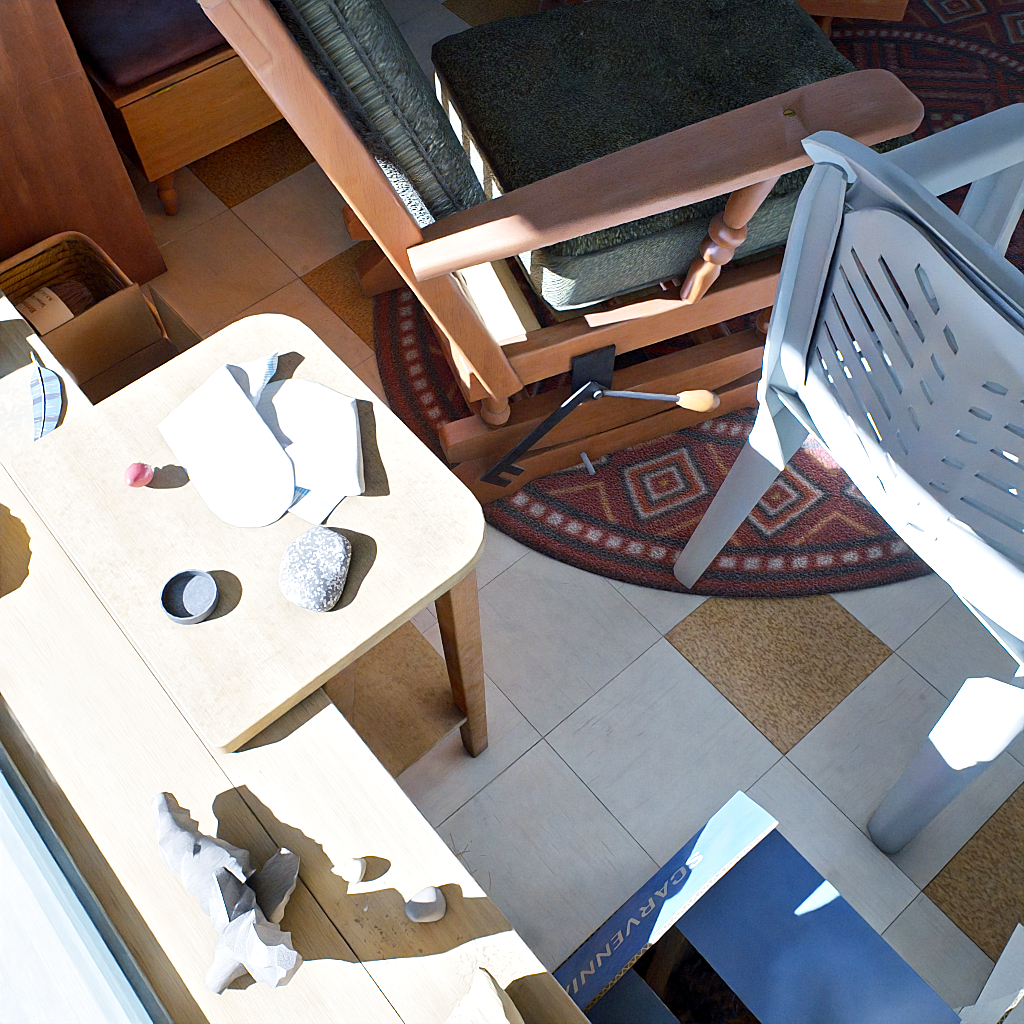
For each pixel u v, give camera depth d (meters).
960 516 0.944
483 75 1.420
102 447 0.955
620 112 1.371
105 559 0.895
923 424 0.922
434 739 1.250
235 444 0.947
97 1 1.766
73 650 0.878
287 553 0.875
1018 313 0.790
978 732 1.089
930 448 0.930
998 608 0.982
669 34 1.442
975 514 0.924
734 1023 0.993
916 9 2.217
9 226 1.602
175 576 0.874
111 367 1.422
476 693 1.217
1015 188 1.200
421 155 1.044
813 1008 0.856
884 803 1.297
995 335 0.794
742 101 1.354
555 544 1.565
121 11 1.750
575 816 1.362
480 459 1.545
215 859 0.754
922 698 1.437
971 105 2.058
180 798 0.813
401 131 1.015
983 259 0.760
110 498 0.927
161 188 1.891
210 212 1.943
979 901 1.301
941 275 0.821
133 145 1.774
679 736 1.415
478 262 1.083
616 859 1.333
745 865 0.910
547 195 1.090
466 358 1.276
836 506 1.592
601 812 1.364
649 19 1.454
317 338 1.018
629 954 0.811
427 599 0.880
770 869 0.904
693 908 0.907
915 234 0.836
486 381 1.328
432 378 1.730
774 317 1.085
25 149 1.536
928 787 1.198
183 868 0.749
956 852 1.331
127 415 0.973
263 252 1.889
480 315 1.278
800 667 1.463
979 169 1.087
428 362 1.747
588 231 1.082
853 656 1.470
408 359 1.751
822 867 1.324
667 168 1.089
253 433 0.949
